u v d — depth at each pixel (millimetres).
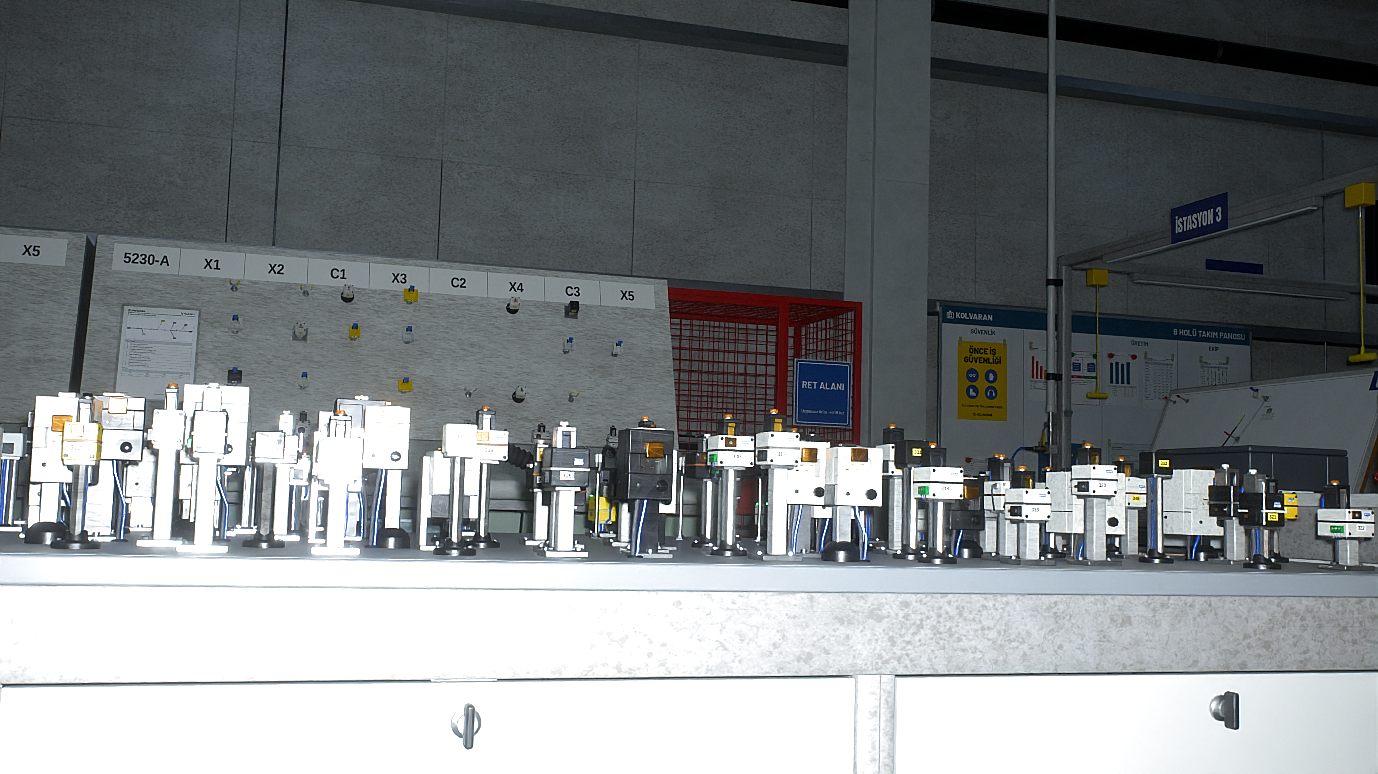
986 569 1363
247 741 1148
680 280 6775
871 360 6664
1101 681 1398
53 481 1298
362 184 6503
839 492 1426
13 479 1635
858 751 1312
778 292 6927
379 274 4300
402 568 1191
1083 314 7432
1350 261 8233
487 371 4280
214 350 4047
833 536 1451
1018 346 7299
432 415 4170
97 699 1116
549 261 6747
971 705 1352
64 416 1299
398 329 4247
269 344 4104
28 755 1098
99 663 1123
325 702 1169
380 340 4215
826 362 6100
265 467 1379
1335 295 6422
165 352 4001
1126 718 1403
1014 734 1364
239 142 6349
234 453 1490
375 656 1189
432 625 1201
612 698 1245
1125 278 7744
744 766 1277
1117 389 7462
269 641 1159
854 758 1316
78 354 4039
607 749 1239
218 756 1141
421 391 4189
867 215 7094
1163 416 5701
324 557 1193
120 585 1123
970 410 7180
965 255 7448
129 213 6180
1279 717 1460
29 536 1300
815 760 1298
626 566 1251
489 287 4396
